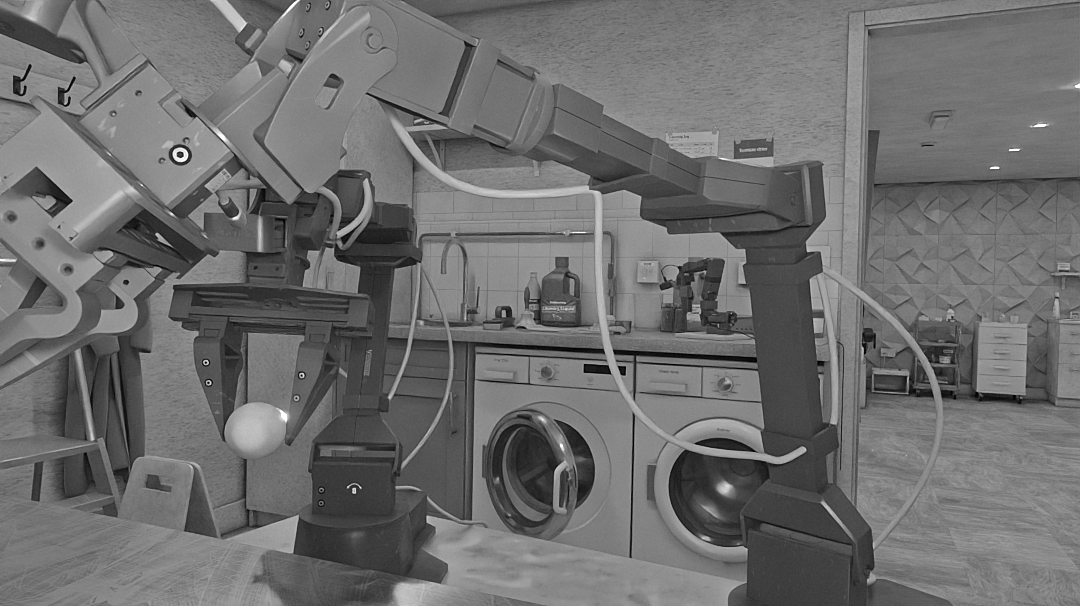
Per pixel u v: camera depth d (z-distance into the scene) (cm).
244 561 50.3
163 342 285.4
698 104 294.9
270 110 29.6
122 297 31.4
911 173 755.8
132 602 43.5
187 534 55.4
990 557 304.3
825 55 276.1
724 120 291.0
